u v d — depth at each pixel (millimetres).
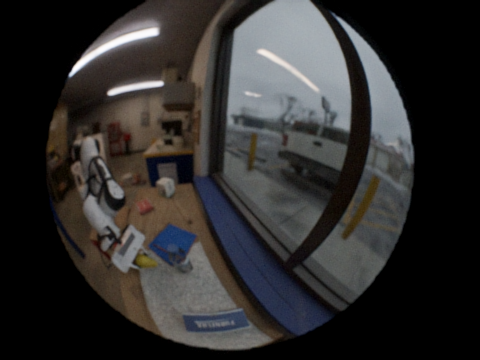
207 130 879
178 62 1769
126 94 2906
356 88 83
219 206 650
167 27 534
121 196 269
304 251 226
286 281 228
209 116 844
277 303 145
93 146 248
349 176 141
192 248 412
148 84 2568
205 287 245
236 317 103
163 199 712
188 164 1309
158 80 2605
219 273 315
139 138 4078
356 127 114
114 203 233
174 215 594
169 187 750
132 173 2342
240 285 459
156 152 1104
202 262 353
